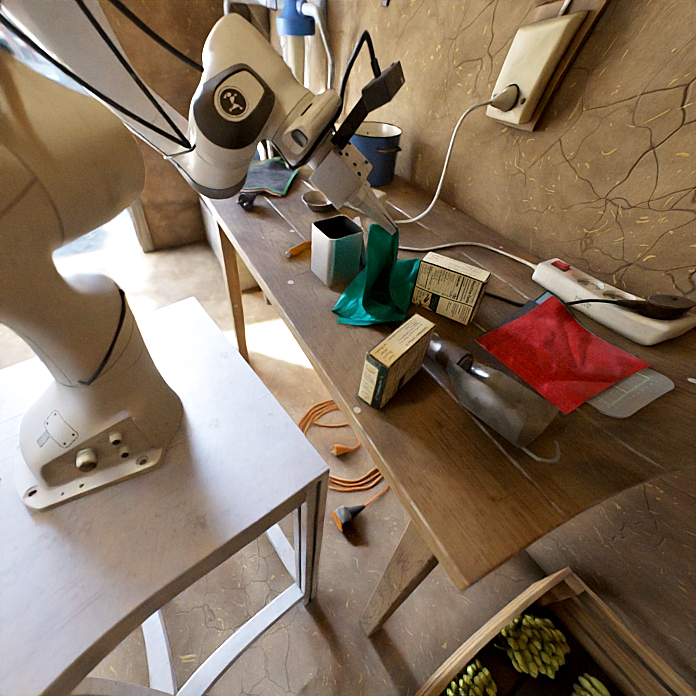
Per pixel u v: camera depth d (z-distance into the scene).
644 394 0.511
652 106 0.615
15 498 0.456
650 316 0.572
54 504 0.443
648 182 0.624
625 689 0.927
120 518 0.438
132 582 0.391
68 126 0.299
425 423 0.475
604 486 0.419
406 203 0.958
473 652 0.785
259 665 0.910
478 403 0.440
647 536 0.804
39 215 0.284
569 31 0.646
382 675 0.904
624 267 0.667
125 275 2.117
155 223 2.219
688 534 0.754
